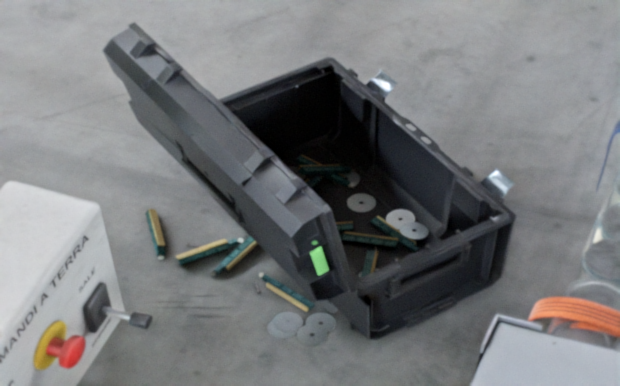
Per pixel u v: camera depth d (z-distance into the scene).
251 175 2.261
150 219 2.831
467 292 2.716
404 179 2.833
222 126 2.321
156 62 2.419
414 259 2.501
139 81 2.423
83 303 1.500
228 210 2.463
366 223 2.828
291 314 2.706
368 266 2.739
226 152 2.295
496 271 2.717
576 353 1.169
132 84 2.460
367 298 2.548
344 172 2.894
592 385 1.149
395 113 2.729
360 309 2.565
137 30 2.451
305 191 2.210
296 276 2.398
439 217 2.795
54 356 1.443
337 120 2.930
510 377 1.155
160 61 2.418
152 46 2.425
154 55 2.428
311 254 2.282
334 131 2.967
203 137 2.327
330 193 2.879
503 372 1.158
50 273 1.393
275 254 2.422
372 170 2.909
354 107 2.812
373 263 2.741
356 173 2.911
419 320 2.683
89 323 1.525
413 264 2.494
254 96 2.783
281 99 2.810
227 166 2.293
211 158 2.315
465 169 2.635
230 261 2.772
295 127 2.908
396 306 2.649
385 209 2.850
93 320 1.521
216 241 2.801
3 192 1.456
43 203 1.446
